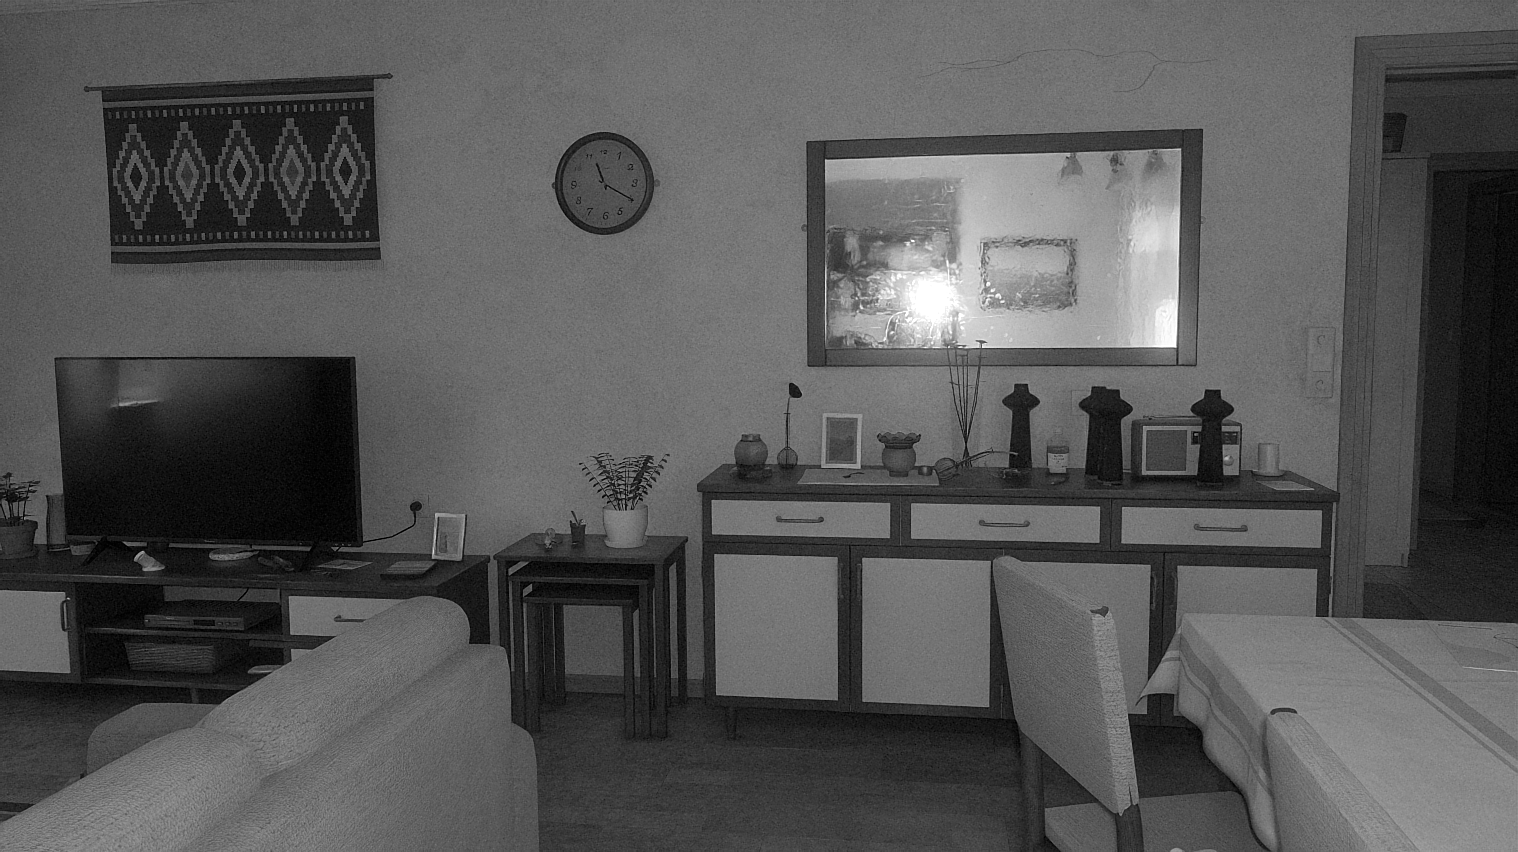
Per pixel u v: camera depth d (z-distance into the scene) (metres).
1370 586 5.401
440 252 3.942
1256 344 3.558
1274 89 3.480
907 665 3.366
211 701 3.943
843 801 3.098
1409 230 5.624
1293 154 3.489
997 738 3.541
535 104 3.841
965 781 3.222
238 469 3.839
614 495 3.679
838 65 3.674
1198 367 3.591
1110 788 1.607
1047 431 3.682
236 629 3.700
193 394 3.839
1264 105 3.489
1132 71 3.538
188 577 3.658
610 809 3.062
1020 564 1.839
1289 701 1.682
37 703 3.939
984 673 3.333
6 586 3.776
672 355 3.850
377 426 4.040
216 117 3.998
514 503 3.988
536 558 3.565
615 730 3.637
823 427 3.705
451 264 3.940
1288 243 3.516
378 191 3.956
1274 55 3.471
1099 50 3.547
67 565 3.849
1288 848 1.144
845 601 3.381
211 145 4.009
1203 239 3.553
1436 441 8.041
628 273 3.846
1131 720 3.284
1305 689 1.734
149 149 4.049
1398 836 0.889
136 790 1.137
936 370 3.718
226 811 1.226
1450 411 7.828
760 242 3.767
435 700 1.627
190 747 1.240
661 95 3.772
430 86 3.891
